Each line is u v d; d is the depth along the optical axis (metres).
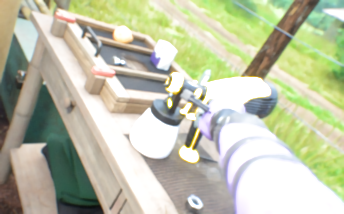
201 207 0.675
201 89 0.702
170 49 1.153
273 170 0.257
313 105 6.043
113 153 0.688
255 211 0.227
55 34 1.061
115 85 0.841
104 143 0.716
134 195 0.616
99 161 0.812
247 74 1.403
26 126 1.335
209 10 11.784
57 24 1.044
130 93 0.842
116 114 0.828
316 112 5.743
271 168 0.259
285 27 1.300
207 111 0.553
